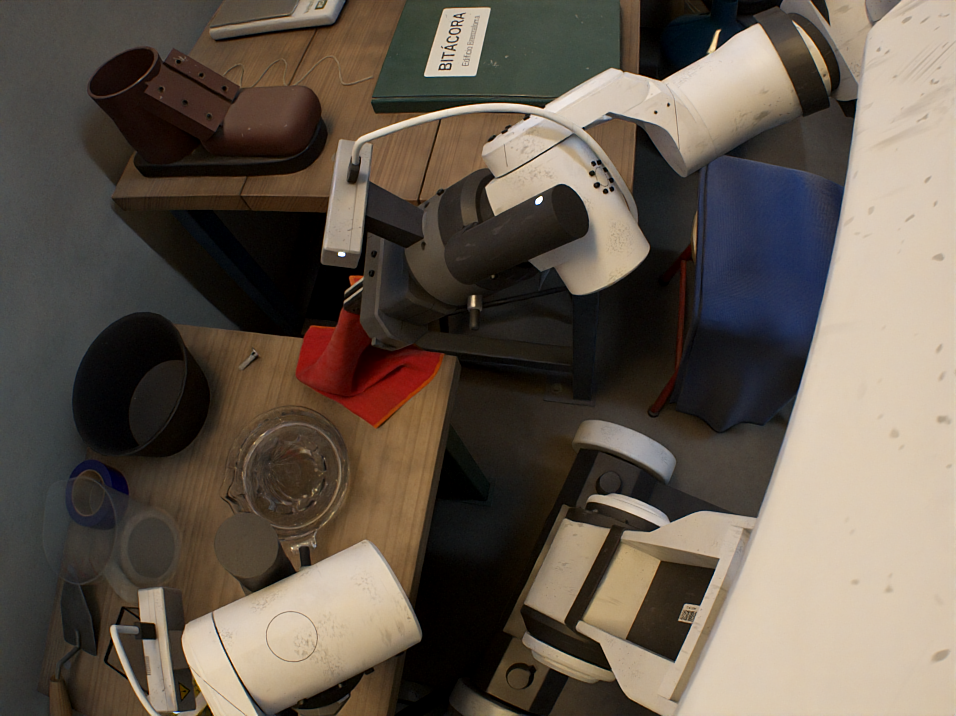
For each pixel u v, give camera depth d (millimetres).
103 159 758
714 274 919
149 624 378
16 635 659
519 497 1302
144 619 387
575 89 387
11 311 639
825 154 1494
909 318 60
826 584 54
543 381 1382
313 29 823
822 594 54
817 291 887
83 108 694
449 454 921
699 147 382
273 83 790
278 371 778
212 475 742
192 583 697
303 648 293
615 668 463
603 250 406
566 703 994
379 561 323
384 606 311
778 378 1001
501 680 985
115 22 704
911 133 72
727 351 975
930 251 61
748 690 55
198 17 881
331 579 315
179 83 633
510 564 1257
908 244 65
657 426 1313
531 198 376
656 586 568
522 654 996
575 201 375
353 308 593
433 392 741
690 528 482
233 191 728
